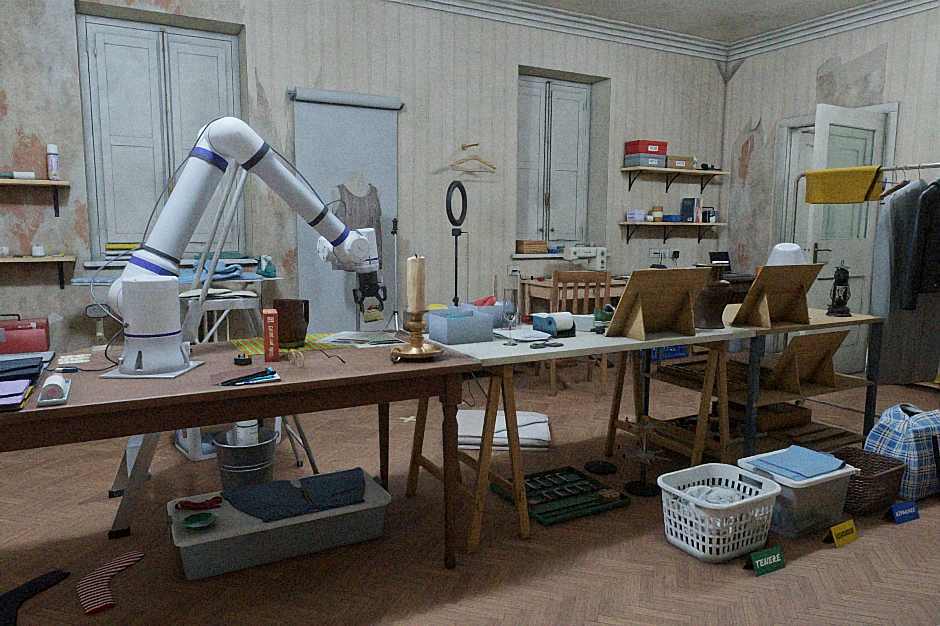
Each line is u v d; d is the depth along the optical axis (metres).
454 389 2.236
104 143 4.376
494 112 5.453
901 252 3.476
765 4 5.311
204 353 2.332
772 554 2.347
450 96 5.247
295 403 1.988
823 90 5.780
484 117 5.414
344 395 2.060
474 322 2.569
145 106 4.471
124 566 2.313
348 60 4.826
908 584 2.248
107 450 3.509
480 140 5.420
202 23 4.439
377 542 2.517
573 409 4.361
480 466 2.417
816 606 2.114
